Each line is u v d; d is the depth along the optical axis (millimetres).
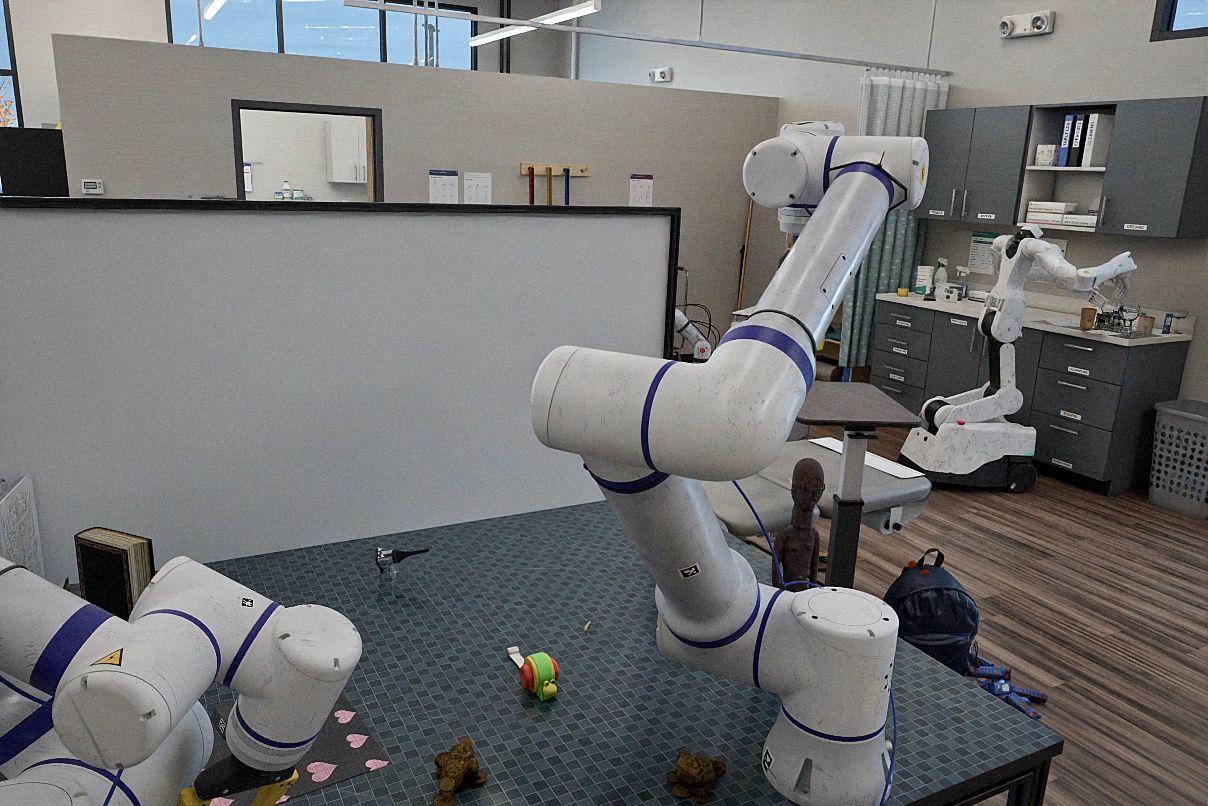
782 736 1371
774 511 3031
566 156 7053
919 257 6547
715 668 1393
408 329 2142
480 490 2339
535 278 2265
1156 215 4801
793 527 1687
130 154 5648
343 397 2108
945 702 1609
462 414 2262
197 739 1086
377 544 2186
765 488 3233
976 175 5768
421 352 2171
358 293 2065
